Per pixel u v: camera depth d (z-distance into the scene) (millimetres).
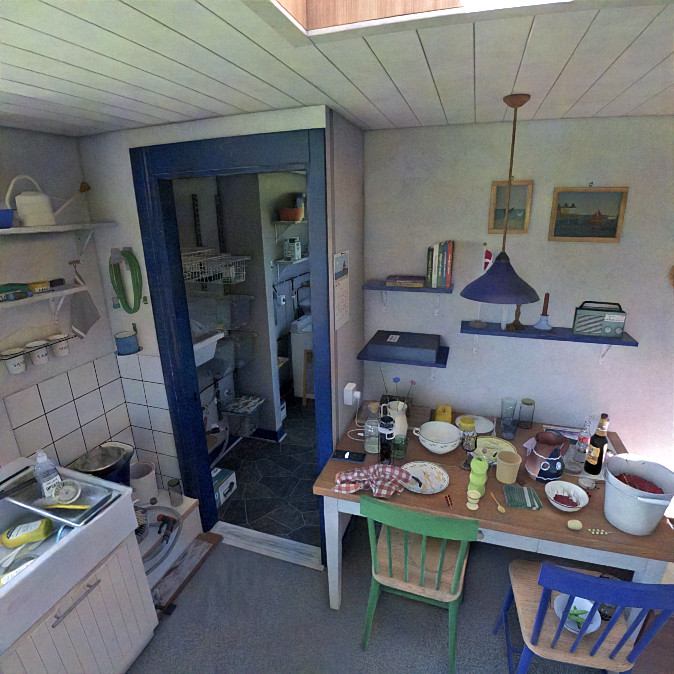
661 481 1352
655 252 1685
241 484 2777
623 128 1590
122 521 1420
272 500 2617
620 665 1173
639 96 1279
